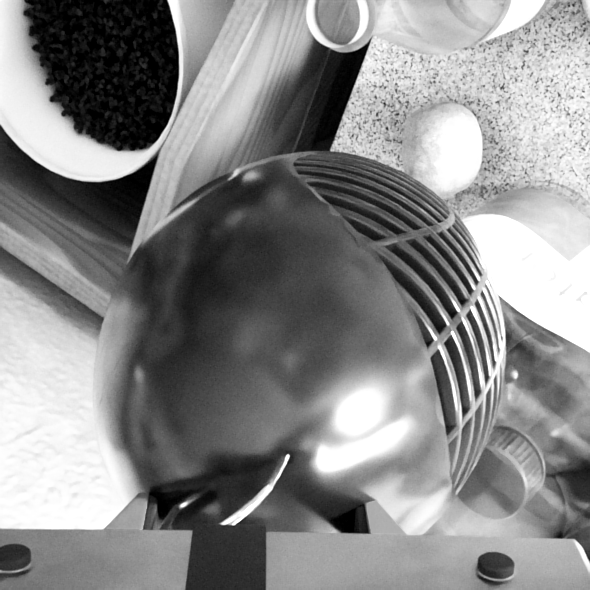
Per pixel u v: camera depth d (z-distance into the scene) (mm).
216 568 205
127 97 808
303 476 268
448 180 648
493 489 483
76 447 682
